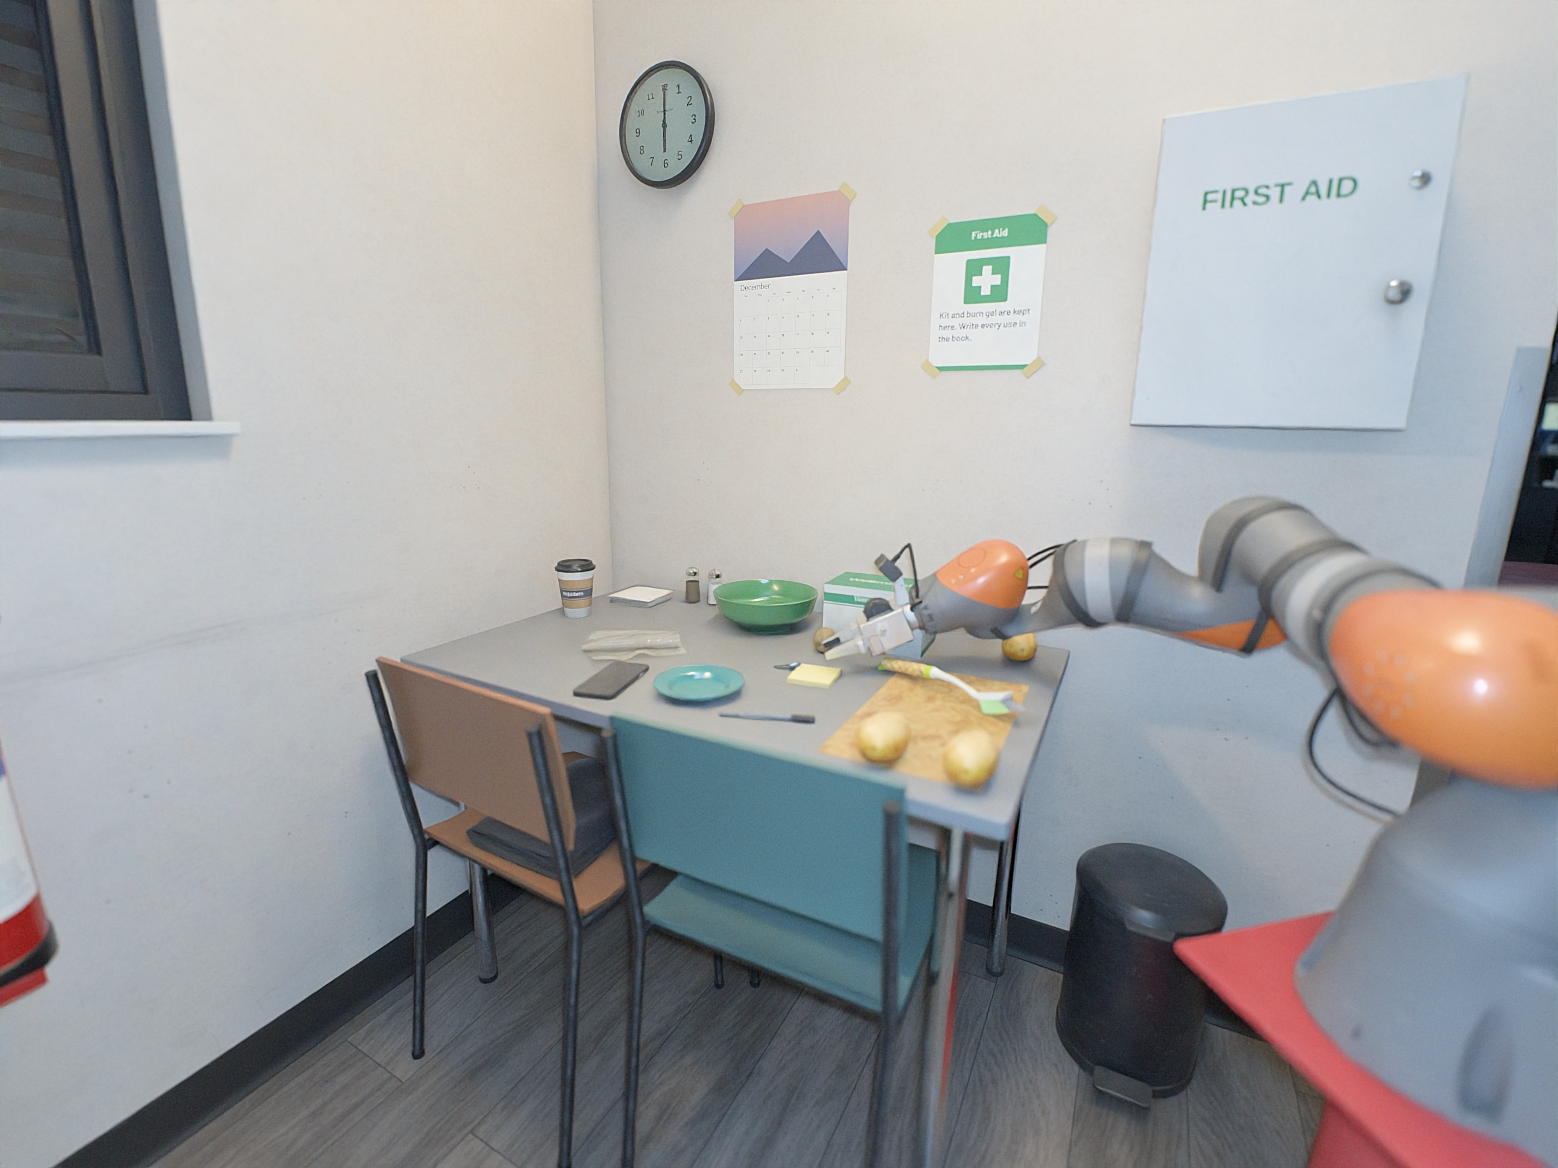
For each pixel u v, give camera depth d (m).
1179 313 1.047
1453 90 0.854
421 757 1.158
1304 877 1.238
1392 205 0.905
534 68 1.479
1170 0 1.090
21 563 0.868
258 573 1.122
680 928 1.002
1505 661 0.508
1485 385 1.000
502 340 1.496
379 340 1.256
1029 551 1.365
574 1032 1.046
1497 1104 0.548
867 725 0.882
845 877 0.832
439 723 1.089
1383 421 0.954
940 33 1.261
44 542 0.886
